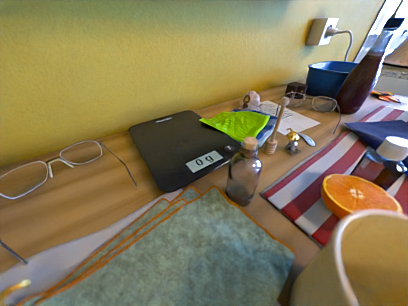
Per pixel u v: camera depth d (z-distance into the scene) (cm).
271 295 12.8
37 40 23.0
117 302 12.7
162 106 39.7
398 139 18.6
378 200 17.8
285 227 18.9
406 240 10.6
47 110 27.6
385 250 11.6
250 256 15.2
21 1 20.7
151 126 35.1
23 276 15.3
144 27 29.4
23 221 19.8
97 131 34.0
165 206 20.3
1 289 14.6
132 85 33.3
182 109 43.6
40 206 21.4
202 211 19.4
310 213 20.0
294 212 20.1
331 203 18.3
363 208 17.1
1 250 17.2
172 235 16.8
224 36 39.6
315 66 55.2
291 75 65.9
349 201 17.9
